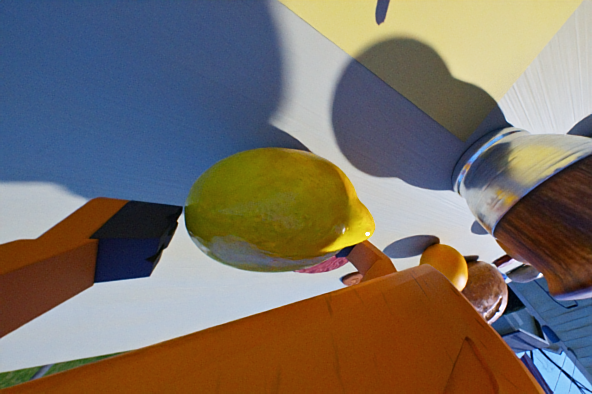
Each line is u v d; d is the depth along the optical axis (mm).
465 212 187
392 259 223
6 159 59
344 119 81
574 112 123
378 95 78
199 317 184
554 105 113
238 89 63
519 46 80
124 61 51
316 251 55
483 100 95
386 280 67
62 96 53
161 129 65
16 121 54
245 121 71
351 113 80
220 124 69
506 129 107
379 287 60
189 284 138
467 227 218
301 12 54
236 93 64
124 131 62
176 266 119
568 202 65
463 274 177
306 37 59
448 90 85
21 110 52
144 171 73
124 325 153
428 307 68
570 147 73
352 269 209
